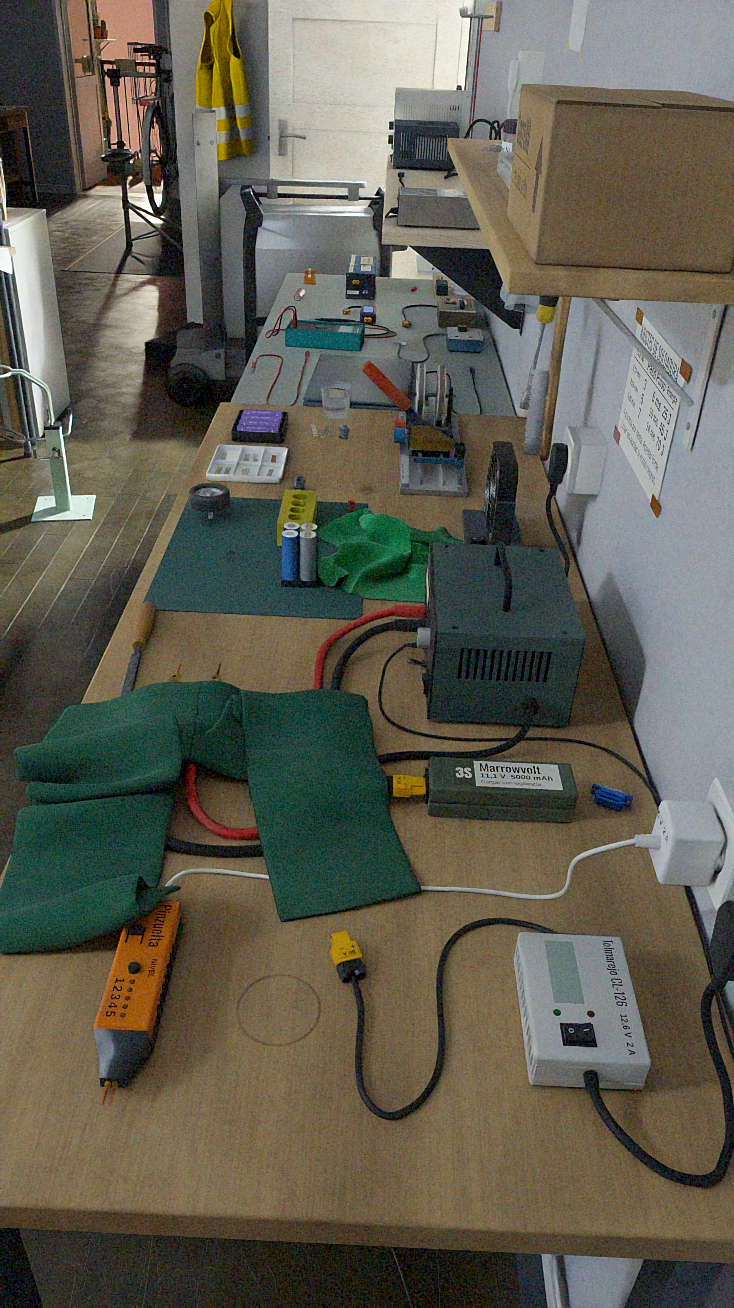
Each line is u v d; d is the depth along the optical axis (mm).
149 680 1066
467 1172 622
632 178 695
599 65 1373
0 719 2370
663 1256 605
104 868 822
